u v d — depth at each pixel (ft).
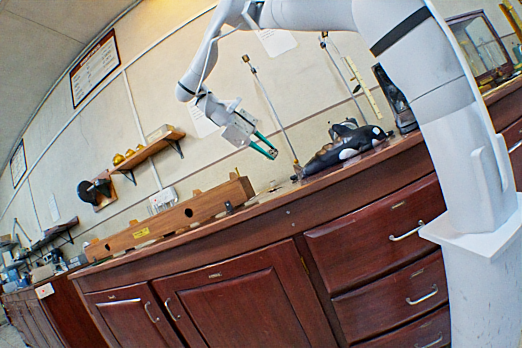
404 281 1.720
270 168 4.629
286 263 1.986
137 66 5.340
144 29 5.267
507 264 0.439
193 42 4.912
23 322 4.641
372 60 3.996
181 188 5.137
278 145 4.567
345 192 1.880
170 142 5.014
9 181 8.047
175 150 5.130
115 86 5.556
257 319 2.080
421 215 1.672
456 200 0.637
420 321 1.682
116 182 5.650
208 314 2.214
